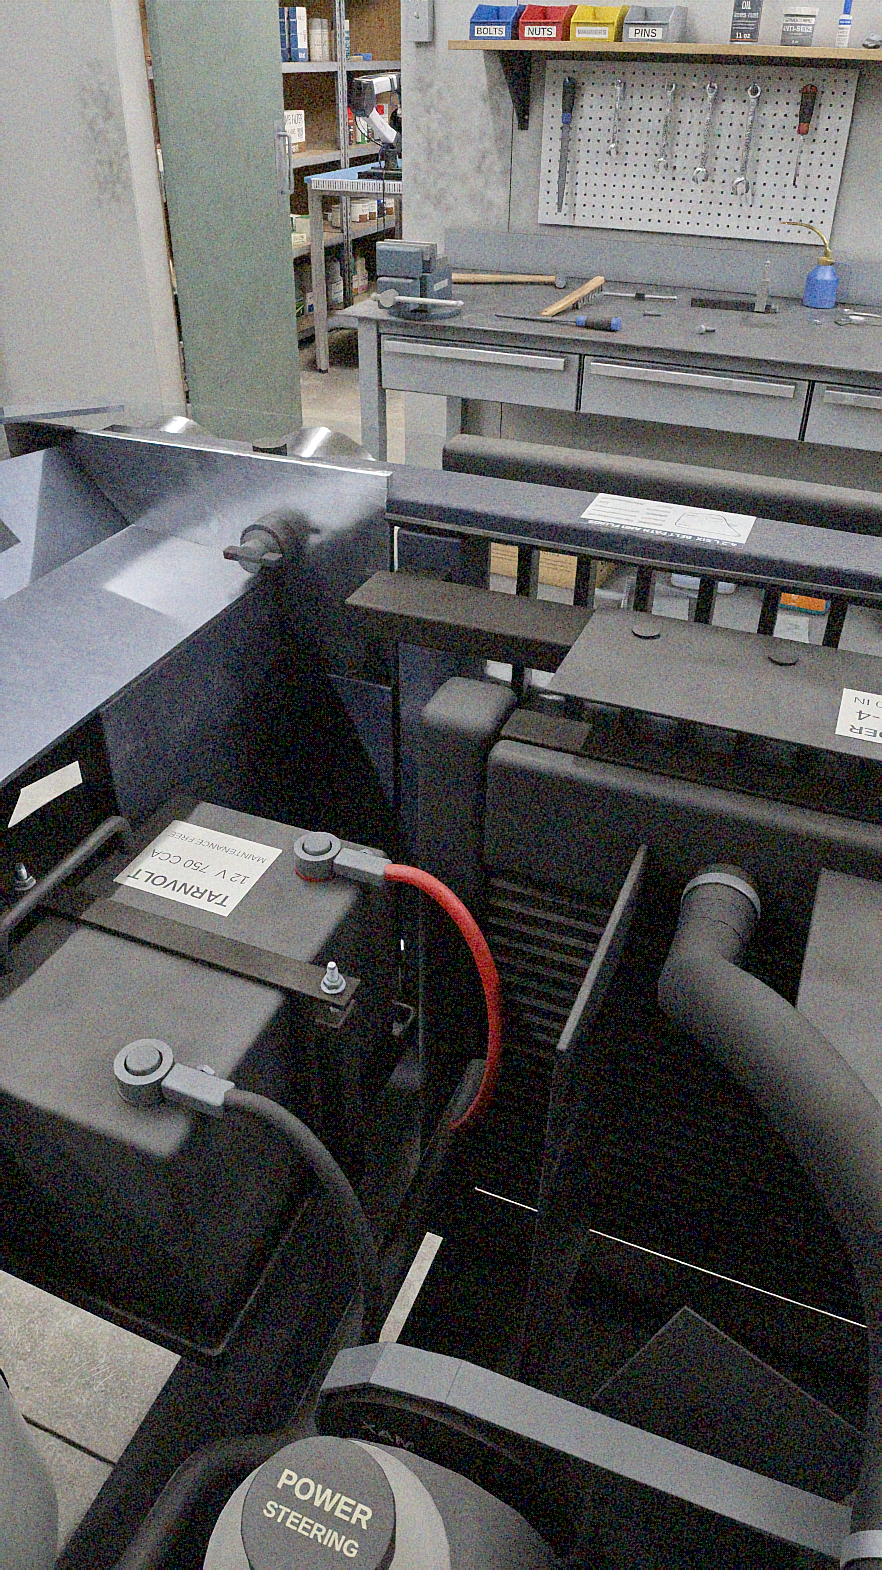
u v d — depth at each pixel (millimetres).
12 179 3370
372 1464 333
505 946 785
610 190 2708
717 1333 521
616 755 662
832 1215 416
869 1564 353
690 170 2613
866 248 2573
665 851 650
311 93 6105
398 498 778
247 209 3826
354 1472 331
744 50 2255
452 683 714
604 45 2351
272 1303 819
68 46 3062
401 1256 673
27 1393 1340
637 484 789
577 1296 1029
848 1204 403
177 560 845
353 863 668
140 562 836
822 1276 844
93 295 3489
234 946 622
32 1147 564
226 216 3691
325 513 809
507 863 706
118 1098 538
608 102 2600
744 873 632
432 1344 990
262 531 813
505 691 707
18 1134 562
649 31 2320
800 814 613
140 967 614
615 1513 642
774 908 641
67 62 3090
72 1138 538
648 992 754
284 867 689
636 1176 871
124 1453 727
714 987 470
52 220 3396
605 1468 424
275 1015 591
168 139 3267
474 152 2803
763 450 2934
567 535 742
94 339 3581
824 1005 524
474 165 2821
